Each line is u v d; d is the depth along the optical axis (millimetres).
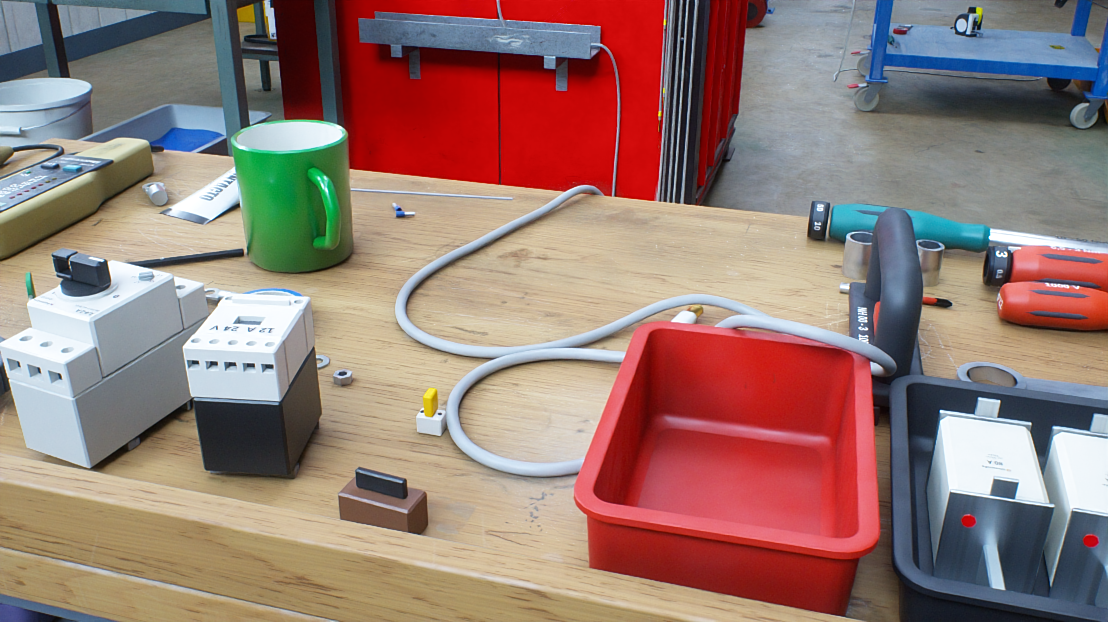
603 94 2647
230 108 2288
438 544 422
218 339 499
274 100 4292
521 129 2746
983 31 4548
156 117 2760
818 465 539
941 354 658
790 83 4657
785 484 523
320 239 738
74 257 528
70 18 4854
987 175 3519
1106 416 478
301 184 728
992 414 493
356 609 431
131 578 462
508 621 410
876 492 423
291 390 517
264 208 735
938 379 548
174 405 574
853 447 465
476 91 2737
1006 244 782
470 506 511
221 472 532
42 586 481
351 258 786
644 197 2730
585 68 2632
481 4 2638
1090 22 6091
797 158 3664
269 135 781
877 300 676
